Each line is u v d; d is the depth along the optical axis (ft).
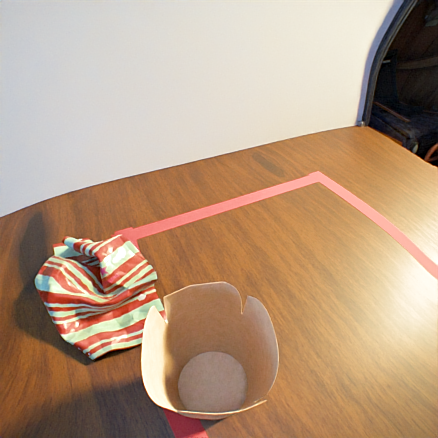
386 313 1.076
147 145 1.896
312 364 0.941
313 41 1.891
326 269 1.279
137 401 0.845
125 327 1.053
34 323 1.055
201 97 1.852
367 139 2.472
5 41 1.209
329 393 0.845
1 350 0.961
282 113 2.245
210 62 1.717
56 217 1.628
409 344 0.946
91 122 1.625
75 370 0.913
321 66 2.091
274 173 1.979
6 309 1.100
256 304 0.710
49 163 1.646
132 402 0.840
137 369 0.940
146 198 1.761
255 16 1.591
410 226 1.502
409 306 1.085
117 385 0.887
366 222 1.537
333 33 1.909
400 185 1.851
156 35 1.441
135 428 0.765
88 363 0.944
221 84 1.854
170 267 1.306
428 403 0.816
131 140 1.822
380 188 1.812
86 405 0.813
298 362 0.951
